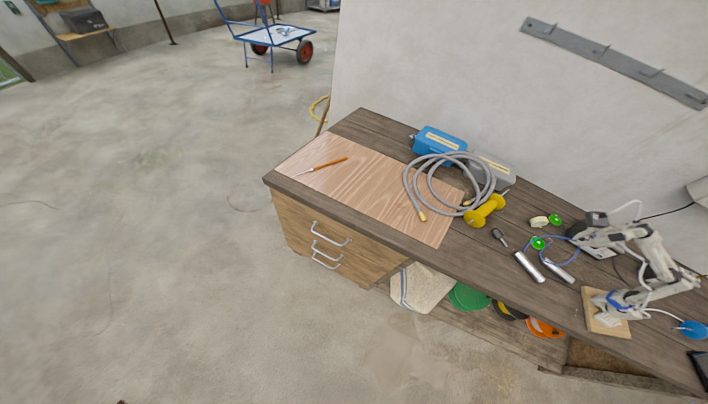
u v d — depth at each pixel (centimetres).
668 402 109.9
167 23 294.0
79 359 90.2
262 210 156.6
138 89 222.1
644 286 41.9
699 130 44.8
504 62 58.1
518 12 47.1
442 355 118.5
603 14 39.4
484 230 68.5
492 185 70.5
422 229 65.4
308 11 483.1
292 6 453.2
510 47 54.3
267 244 143.6
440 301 120.7
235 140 191.2
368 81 85.1
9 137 161.0
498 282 59.2
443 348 120.8
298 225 89.8
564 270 64.0
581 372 94.5
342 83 91.2
